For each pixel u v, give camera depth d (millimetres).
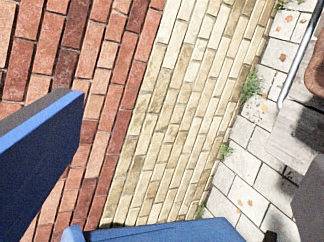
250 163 1512
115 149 1243
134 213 1447
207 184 1708
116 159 1264
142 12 1088
